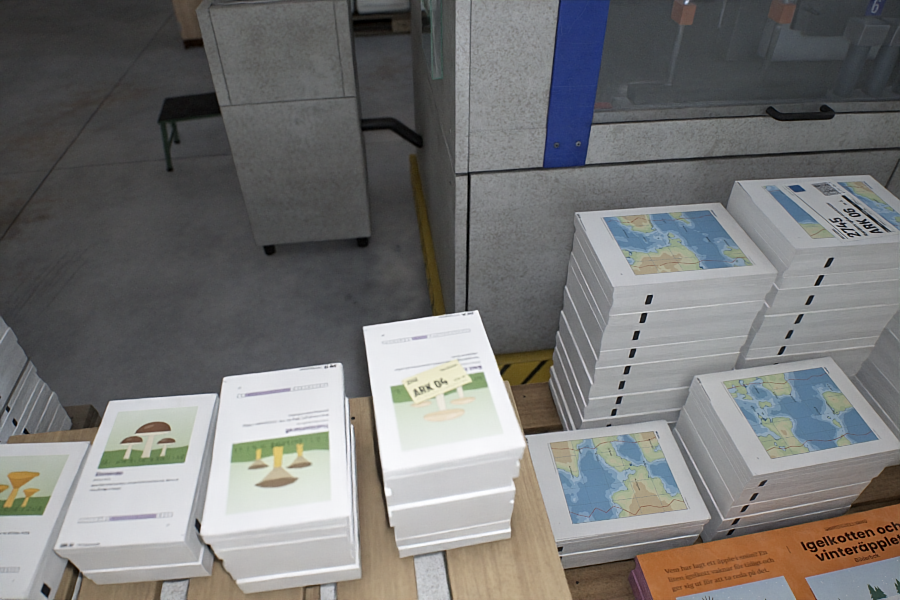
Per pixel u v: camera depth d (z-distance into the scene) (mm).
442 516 703
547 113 1254
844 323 1234
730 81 1390
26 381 1333
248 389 747
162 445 758
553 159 1323
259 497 634
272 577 692
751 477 1060
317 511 622
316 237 2241
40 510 729
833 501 1204
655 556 1147
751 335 1241
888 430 1121
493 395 686
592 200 1415
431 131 1798
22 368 1324
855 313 1211
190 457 745
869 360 1399
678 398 1334
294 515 618
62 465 780
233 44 1745
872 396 1402
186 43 4103
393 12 4201
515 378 1766
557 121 1262
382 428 652
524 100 1228
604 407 1317
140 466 734
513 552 757
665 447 1279
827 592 1083
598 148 1323
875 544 1150
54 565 709
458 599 712
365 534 776
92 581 724
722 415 1157
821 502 1196
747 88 1368
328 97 1893
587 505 1178
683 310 1135
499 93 1211
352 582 728
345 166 2062
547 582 727
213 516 617
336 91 1883
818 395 1190
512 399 945
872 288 1167
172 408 804
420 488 658
